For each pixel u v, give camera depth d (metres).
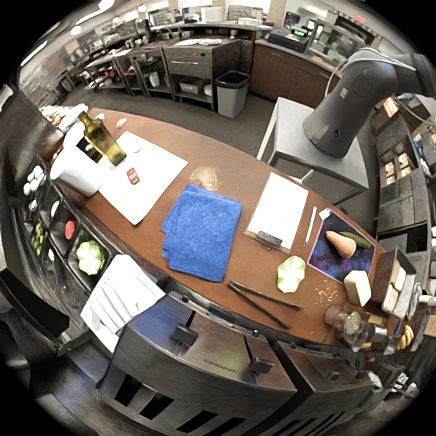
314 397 0.120
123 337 0.146
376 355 0.314
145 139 0.503
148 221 0.435
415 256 0.563
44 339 0.129
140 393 0.119
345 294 0.399
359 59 0.124
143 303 0.262
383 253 0.414
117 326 0.234
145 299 0.265
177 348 0.164
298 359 0.255
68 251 0.317
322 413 0.099
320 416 0.096
